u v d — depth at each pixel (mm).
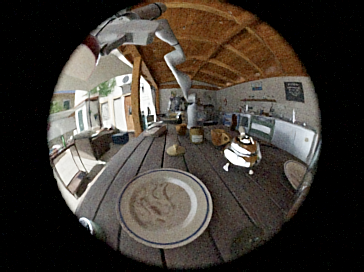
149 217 78
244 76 1898
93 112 2467
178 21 340
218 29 468
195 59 1570
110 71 1044
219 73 2438
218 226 60
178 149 337
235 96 2677
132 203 96
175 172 194
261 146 304
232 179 167
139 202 106
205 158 284
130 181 144
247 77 1924
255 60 904
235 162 160
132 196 111
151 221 70
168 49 1131
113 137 2076
